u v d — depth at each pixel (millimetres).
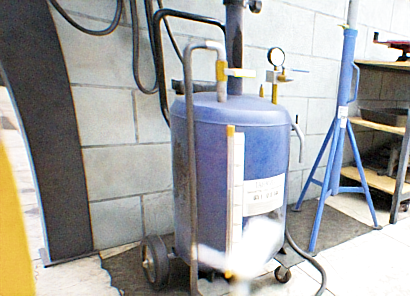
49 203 1262
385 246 1719
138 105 1363
